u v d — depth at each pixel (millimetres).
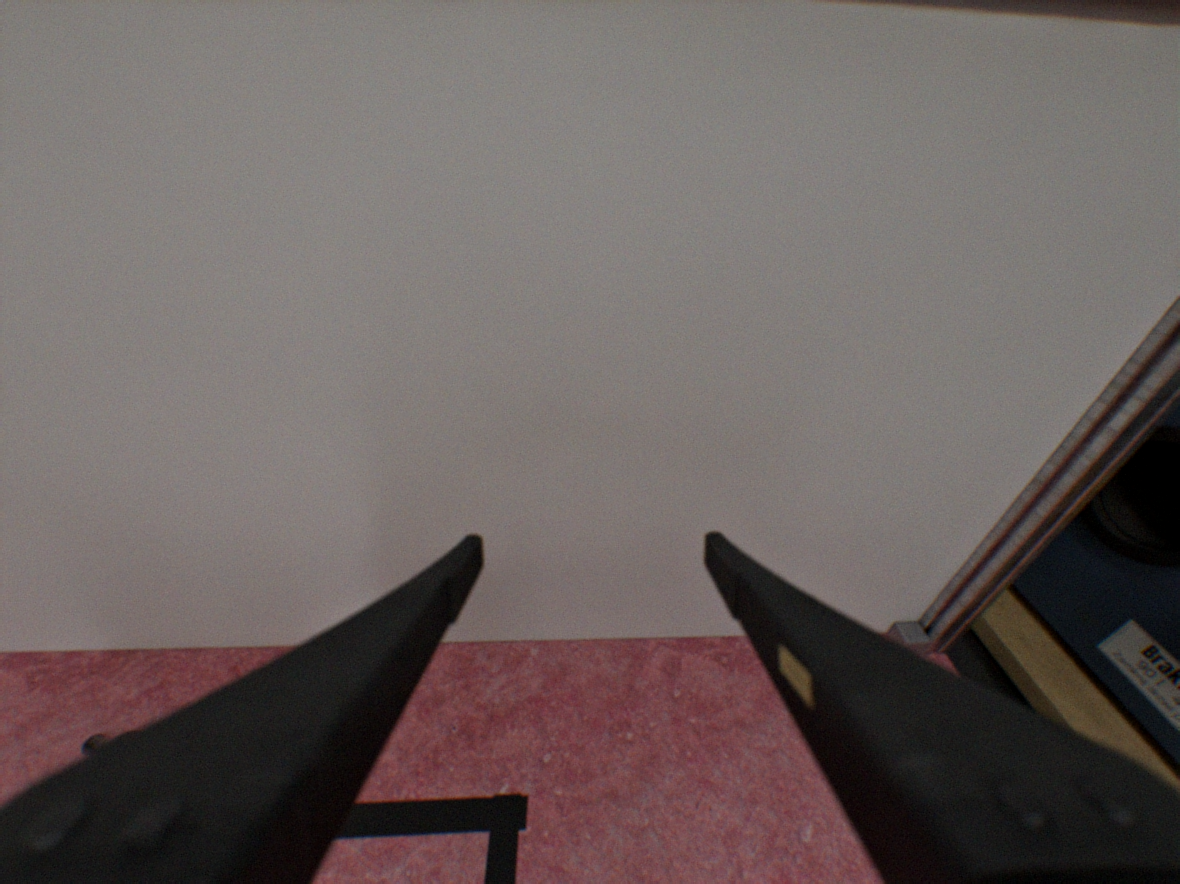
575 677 523
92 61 225
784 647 86
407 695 86
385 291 298
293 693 68
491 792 433
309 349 319
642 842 409
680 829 418
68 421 344
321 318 306
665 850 406
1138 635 510
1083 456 387
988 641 623
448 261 289
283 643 532
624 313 315
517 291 302
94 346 310
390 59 230
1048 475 416
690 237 287
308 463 378
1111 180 280
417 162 256
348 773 66
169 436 356
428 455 379
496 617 522
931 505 446
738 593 113
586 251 289
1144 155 272
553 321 316
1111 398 368
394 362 328
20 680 494
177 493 390
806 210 281
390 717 79
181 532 418
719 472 407
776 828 422
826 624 87
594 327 320
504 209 273
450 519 425
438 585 106
